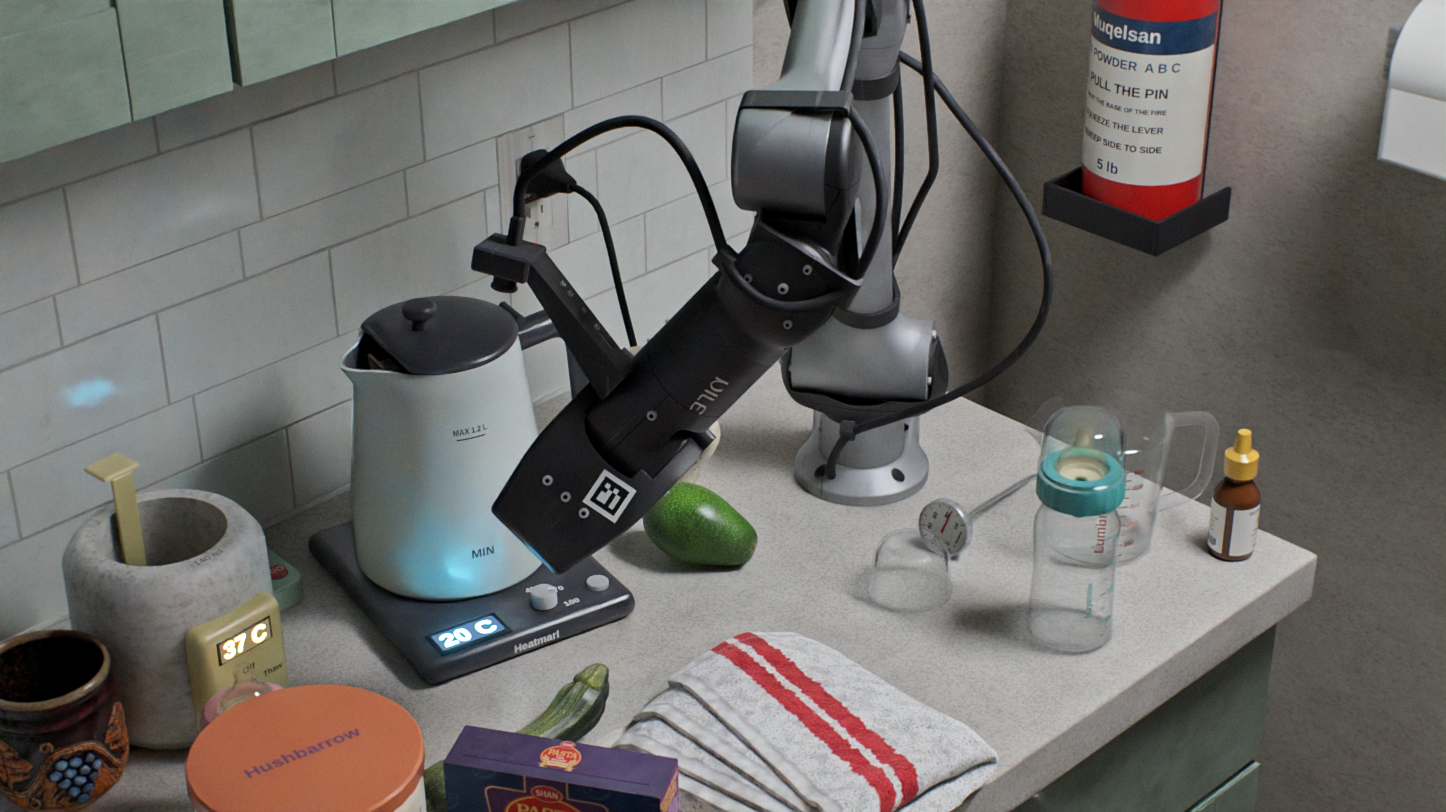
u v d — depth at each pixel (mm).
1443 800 2185
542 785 1306
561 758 1319
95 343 1612
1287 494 2188
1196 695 1728
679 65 1927
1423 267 1990
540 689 1596
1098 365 2304
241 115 1632
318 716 1305
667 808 1307
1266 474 2198
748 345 1389
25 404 1589
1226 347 2178
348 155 1712
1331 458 2135
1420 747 2182
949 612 1673
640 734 1514
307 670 1618
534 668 1618
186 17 1193
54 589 1662
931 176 1692
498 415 1608
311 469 1796
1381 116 1967
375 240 1760
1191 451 2256
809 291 1362
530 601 1653
